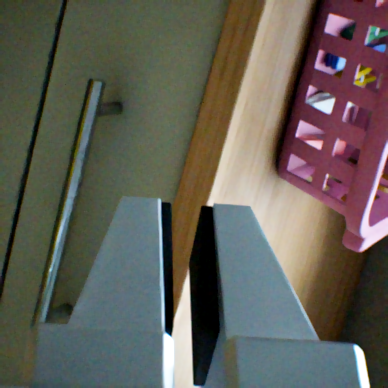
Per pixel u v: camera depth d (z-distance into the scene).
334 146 0.646
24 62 0.692
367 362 1.010
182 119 0.627
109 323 0.137
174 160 0.635
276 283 0.148
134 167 0.653
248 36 0.583
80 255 0.688
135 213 0.157
